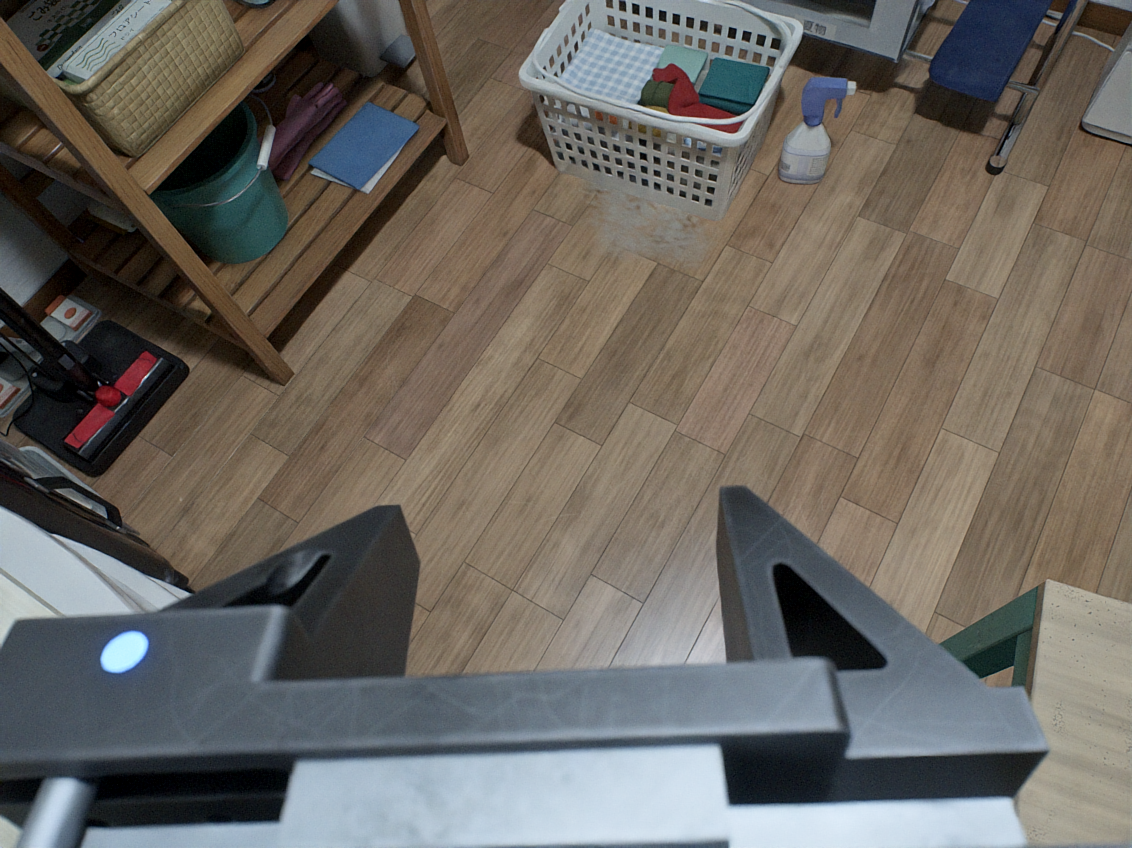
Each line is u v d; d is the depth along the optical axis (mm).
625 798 71
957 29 1642
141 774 84
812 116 1565
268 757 75
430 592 1404
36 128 1234
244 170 1414
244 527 1493
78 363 1514
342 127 1700
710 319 1592
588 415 1525
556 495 1460
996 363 1490
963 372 1488
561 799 71
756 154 1758
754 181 1733
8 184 1502
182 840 77
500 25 2031
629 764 73
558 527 1433
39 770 77
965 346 1511
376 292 1701
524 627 1361
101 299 1766
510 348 1607
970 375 1484
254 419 1593
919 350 1517
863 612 108
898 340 1530
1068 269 1562
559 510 1447
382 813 72
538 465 1490
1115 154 1671
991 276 1572
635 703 74
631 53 1708
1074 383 1457
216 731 76
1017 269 1573
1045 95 1758
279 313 1521
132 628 85
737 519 122
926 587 1325
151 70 1133
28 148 1214
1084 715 542
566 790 72
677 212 1716
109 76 1085
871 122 1773
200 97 1239
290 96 1780
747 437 1473
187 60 1176
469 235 1744
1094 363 1470
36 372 1590
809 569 114
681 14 1646
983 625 690
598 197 1755
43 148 1210
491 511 1459
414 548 138
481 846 69
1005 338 1510
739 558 117
